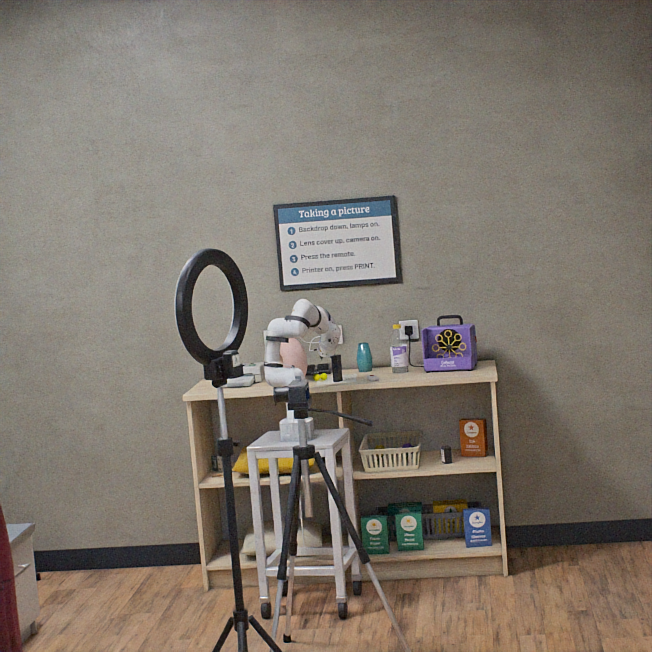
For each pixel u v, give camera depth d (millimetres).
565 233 6092
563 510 6234
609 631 5073
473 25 6028
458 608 5479
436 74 6068
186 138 6208
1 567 3186
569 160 6055
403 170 6130
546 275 6122
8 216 6329
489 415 6204
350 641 5197
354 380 5903
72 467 6436
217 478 6022
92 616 5756
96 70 6212
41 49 6226
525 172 6079
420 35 6055
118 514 6441
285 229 6195
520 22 6007
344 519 4878
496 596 5591
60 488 6454
